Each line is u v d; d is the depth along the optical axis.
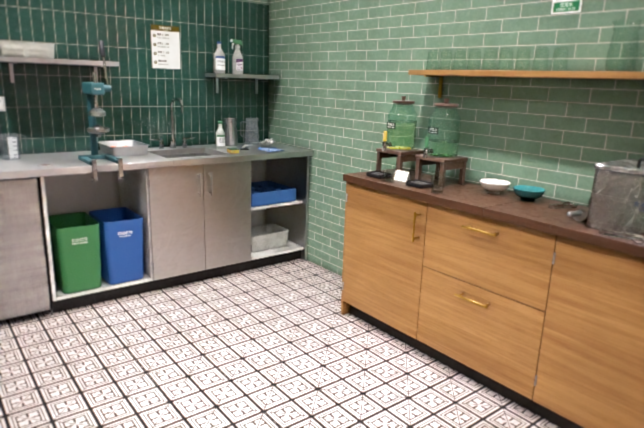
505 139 2.738
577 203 2.483
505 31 2.659
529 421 2.331
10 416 2.248
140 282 3.488
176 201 3.499
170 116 3.873
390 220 2.872
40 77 3.380
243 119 4.344
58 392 2.427
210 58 4.055
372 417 2.322
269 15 4.276
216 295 3.557
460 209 2.455
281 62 4.229
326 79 3.814
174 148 3.918
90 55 3.532
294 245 4.324
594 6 2.310
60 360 2.695
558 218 2.210
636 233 1.948
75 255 3.203
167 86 3.897
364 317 3.248
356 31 3.505
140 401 2.381
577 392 2.148
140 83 3.772
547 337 2.222
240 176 3.758
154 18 3.735
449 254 2.580
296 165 4.220
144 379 2.553
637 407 1.968
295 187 4.272
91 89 3.063
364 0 3.410
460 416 2.350
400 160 2.984
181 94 3.975
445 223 2.574
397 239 2.849
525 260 2.257
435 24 2.993
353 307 3.320
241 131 4.357
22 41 3.277
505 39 2.664
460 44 2.879
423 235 2.697
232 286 3.718
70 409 2.308
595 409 2.098
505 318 2.374
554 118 2.518
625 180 1.954
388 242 2.907
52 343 2.860
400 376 2.653
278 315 3.289
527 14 2.556
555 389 2.224
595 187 2.045
